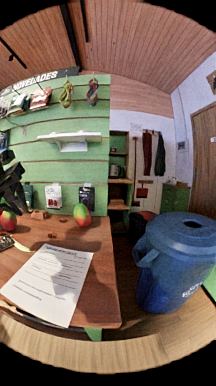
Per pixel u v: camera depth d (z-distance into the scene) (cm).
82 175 50.7
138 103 193.1
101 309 11.8
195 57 56.6
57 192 47.0
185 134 167.7
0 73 78.9
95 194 52.0
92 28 53.8
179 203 169.4
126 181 154.7
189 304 44.0
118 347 7.1
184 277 35.5
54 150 48.9
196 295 50.3
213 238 37.7
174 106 185.8
